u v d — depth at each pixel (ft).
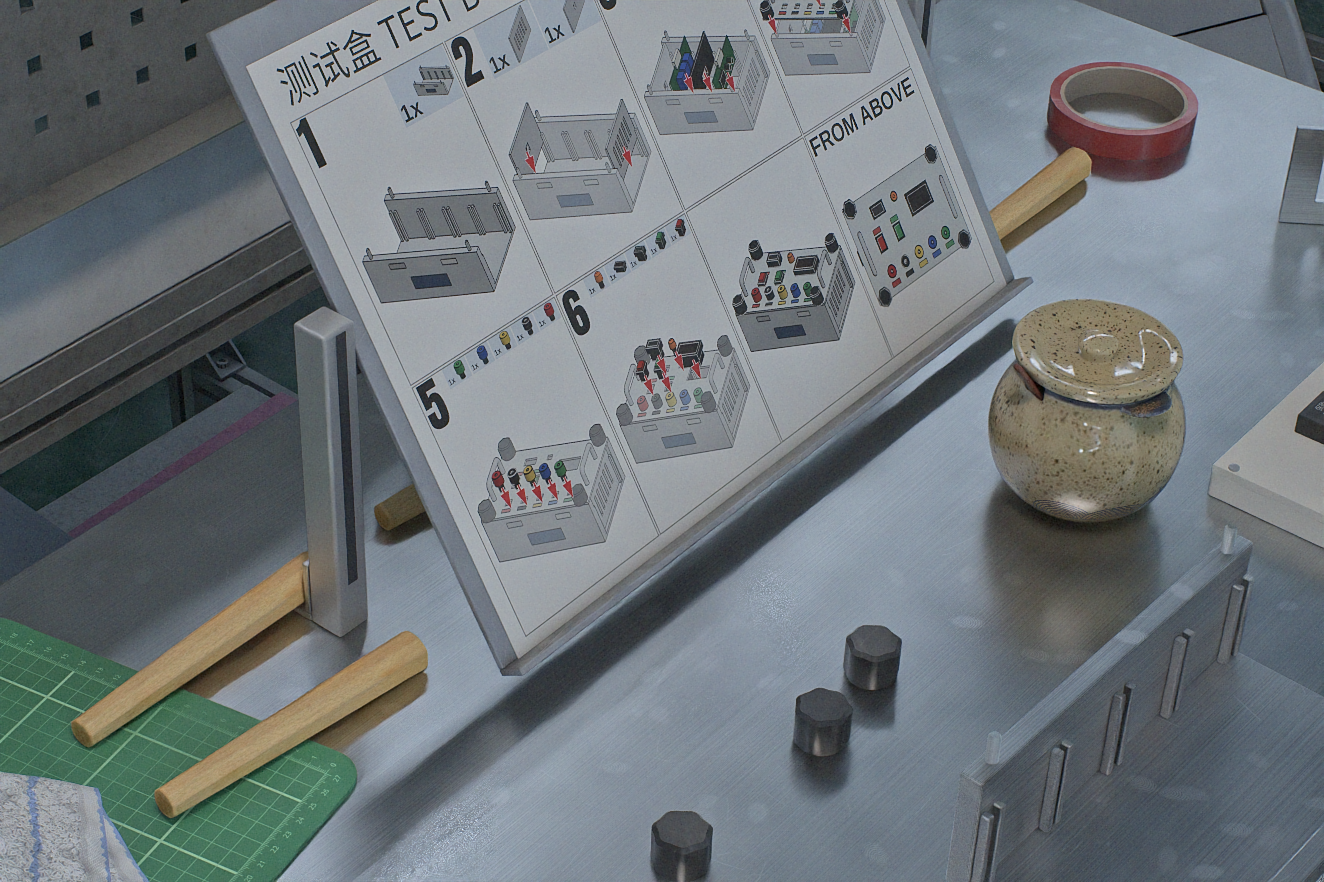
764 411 4.439
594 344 4.191
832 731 3.926
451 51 4.043
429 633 4.152
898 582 4.287
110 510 7.343
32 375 5.143
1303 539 4.409
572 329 4.162
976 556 4.347
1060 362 4.318
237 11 5.167
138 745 3.919
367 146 3.918
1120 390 4.226
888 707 4.047
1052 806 3.791
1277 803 3.888
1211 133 5.482
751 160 4.469
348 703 3.958
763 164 4.488
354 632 4.148
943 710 4.046
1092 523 4.426
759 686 4.077
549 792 3.878
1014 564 4.333
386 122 3.946
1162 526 4.426
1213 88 5.635
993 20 5.851
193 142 5.095
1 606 4.172
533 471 4.083
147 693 3.950
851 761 3.950
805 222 4.546
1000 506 4.456
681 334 4.323
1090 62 5.710
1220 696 4.071
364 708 4.010
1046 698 3.735
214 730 3.950
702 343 4.354
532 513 4.074
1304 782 3.925
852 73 4.661
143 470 7.864
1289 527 4.417
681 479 4.295
